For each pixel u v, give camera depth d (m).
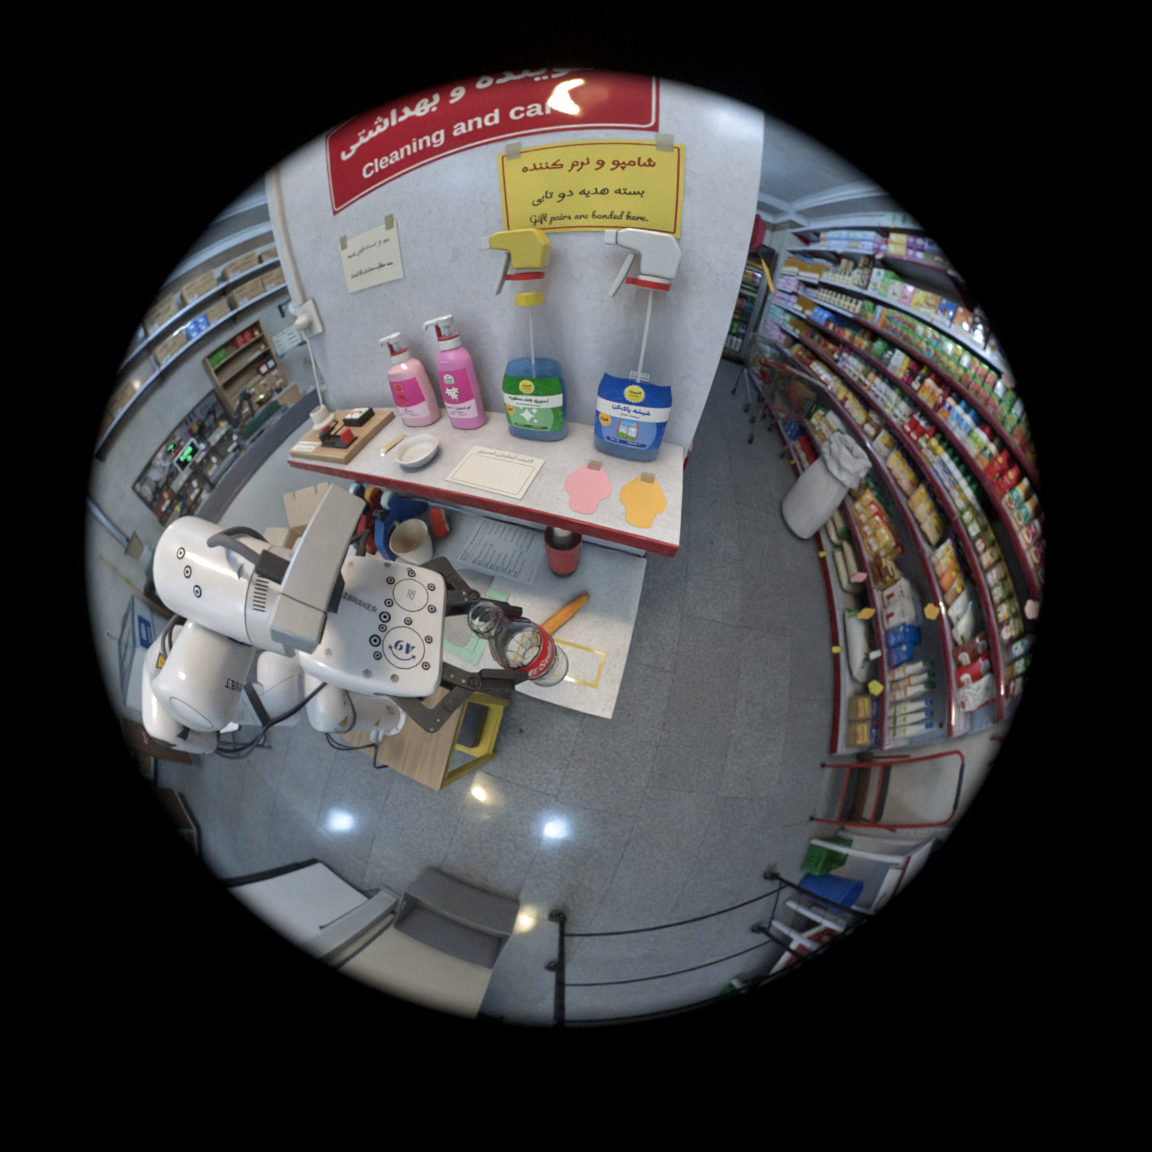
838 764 0.806
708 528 1.868
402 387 0.371
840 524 1.541
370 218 0.157
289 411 1.191
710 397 3.033
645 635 1.467
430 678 0.159
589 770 1.089
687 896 0.612
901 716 0.567
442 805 0.946
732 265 0.172
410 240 0.204
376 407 0.510
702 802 0.947
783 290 2.204
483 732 1.065
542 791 1.028
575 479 0.360
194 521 0.081
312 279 0.231
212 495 0.790
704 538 1.820
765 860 0.651
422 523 0.647
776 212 1.453
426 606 0.186
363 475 0.381
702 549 1.771
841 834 0.550
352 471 0.386
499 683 0.197
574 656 0.562
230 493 0.922
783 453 2.349
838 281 1.034
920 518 0.756
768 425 2.780
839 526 1.548
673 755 1.108
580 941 0.472
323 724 0.355
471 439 0.414
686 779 1.030
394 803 0.910
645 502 0.340
